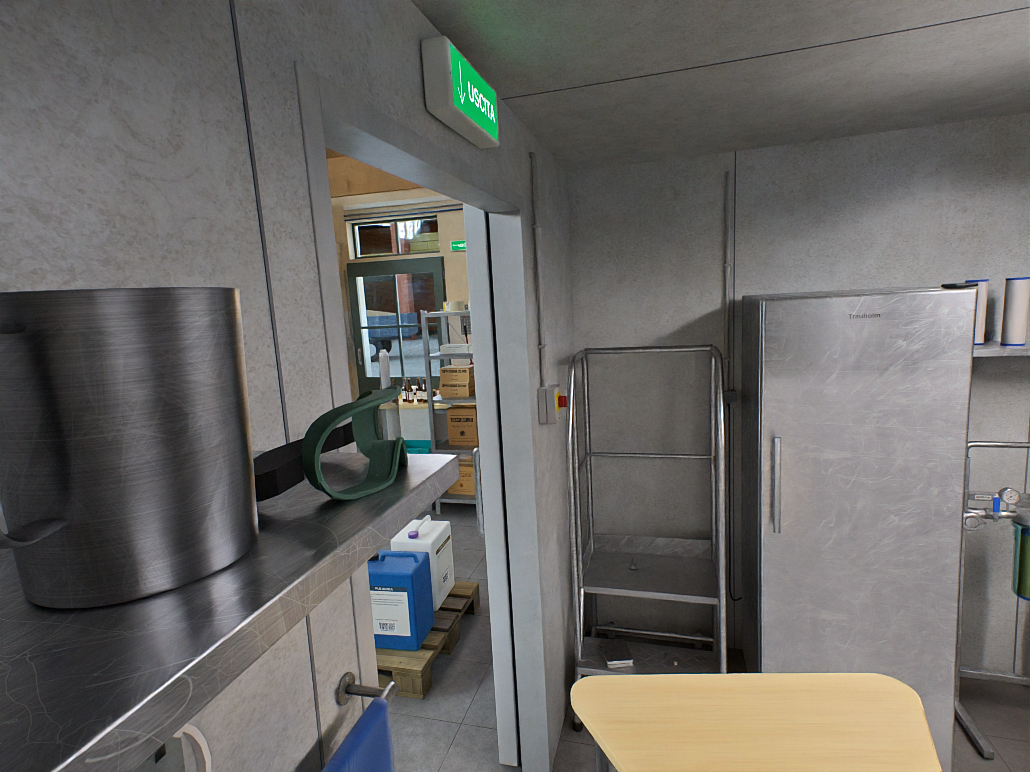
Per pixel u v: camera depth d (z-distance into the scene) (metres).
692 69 1.537
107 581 0.321
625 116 1.909
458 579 3.708
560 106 1.766
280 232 0.731
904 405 1.903
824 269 2.495
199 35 0.615
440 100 1.146
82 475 0.309
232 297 0.365
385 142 0.994
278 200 0.728
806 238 2.494
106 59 0.517
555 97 1.684
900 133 2.348
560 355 2.491
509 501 2.030
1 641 0.298
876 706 1.402
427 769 2.243
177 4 0.590
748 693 1.460
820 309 1.922
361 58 0.928
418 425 5.292
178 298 0.323
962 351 1.837
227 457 0.358
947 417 1.876
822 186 2.448
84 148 0.495
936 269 2.389
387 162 1.134
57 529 0.305
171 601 0.326
